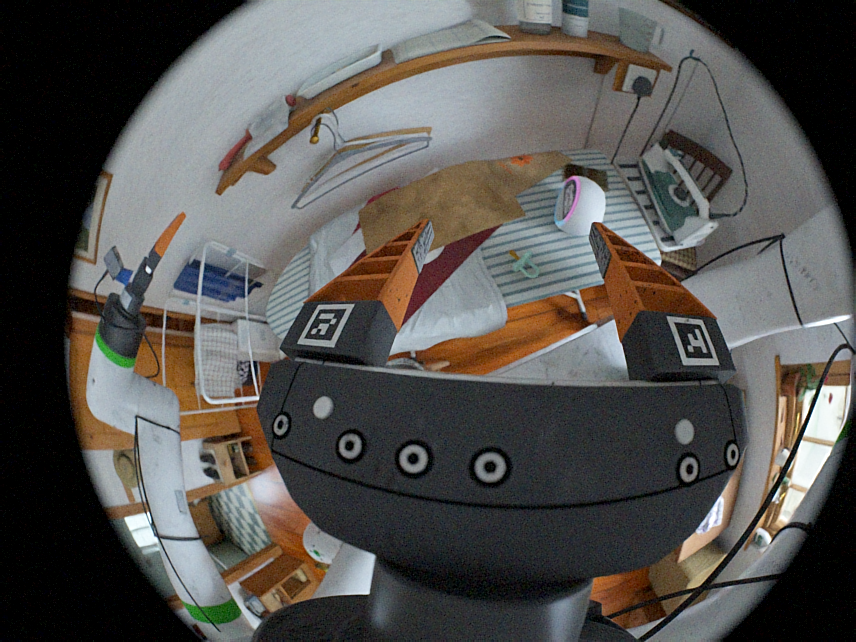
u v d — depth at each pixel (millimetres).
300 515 1454
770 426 424
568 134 604
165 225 324
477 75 372
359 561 253
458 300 494
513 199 499
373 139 432
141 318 134
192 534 108
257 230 658
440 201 521
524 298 478
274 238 749
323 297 93
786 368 375
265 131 245
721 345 51
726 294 174
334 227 570
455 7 160
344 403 53
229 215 512
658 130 508
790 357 328
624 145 633
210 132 209
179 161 198
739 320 159
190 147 195
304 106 256
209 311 975
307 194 532
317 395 55
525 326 1314
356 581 215
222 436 1493
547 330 1292
